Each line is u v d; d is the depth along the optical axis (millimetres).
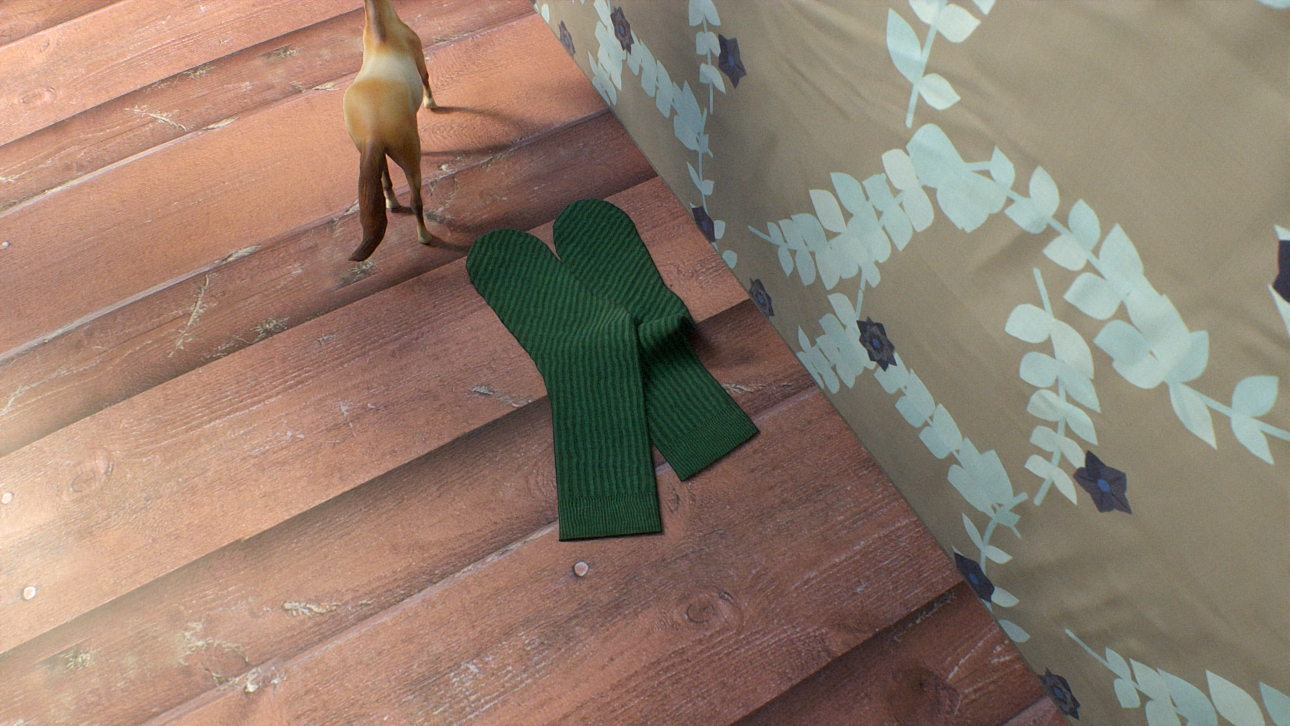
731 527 578
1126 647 435
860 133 456
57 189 721
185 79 788
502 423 615
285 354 641
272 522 576
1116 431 380
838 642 541
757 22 499
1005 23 339
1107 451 391
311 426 612
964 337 451
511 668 531
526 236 694
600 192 724
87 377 630
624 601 552
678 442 604
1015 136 361
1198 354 322
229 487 588
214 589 553
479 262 680
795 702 523
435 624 544
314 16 831
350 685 525
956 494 525
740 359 644
